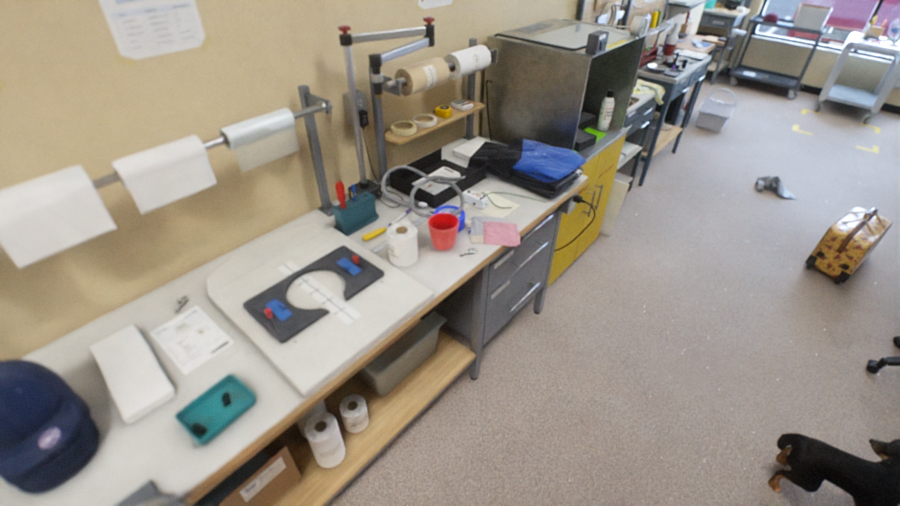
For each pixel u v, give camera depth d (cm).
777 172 387.5
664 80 310.3
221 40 118.9
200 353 113.3
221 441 94.7
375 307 124.6
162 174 104.5
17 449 80.4
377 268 135.9
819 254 270.3
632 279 271.5
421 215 156.4
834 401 203.4
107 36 99.1
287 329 115.9
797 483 162.0
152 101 112.2
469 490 171.8
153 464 90.2
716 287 266.5
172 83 114.1
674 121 415.7
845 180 378.7
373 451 161.8
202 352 113.5
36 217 86.9
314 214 165.1
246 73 128.1
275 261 139.8
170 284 133.8
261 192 149.1
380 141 173.6
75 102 99.7
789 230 315.8
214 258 145.7
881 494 144.5
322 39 142.2
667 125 397.1
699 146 427.0
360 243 151.4
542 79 193.1
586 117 241.8
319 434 146.0
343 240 149.0
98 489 85.6
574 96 186.9
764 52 581.7
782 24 532.7
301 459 158.8
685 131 455.6
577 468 179.0
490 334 200.7
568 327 239.9
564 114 194.1
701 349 228.5
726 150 421.3
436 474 176.6
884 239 308.8
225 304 124.5
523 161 178.8
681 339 233.8
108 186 112.5
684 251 294.4
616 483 174.2
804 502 167.4
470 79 201.7
